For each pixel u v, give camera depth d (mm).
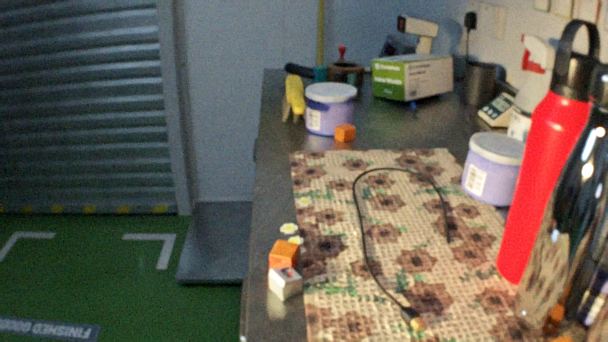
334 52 1959
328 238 525
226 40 1895
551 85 368
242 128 2094
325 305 422
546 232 336
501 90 1004
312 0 1842
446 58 1037
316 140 800
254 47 1920
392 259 488
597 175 290
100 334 1434
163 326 1503
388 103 1009
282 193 626
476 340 375
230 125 2082
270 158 729
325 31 1911
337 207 588
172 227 2085
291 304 427
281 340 383
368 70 1265
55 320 1466
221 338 1471
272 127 856
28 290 1595
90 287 1658
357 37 1933
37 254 1820
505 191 582
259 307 422
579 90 342
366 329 393
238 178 2214
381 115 931
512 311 391
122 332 1456
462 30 1294
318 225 549
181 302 1625
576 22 332
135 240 1974
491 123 889
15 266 1724
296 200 598
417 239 523
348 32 1920
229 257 1795
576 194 304
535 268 351
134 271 1773
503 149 583
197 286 1714
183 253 1806
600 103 280
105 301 1593
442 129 868
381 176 671
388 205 594
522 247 420
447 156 743
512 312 392
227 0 1812
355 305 422
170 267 1813
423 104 1012
